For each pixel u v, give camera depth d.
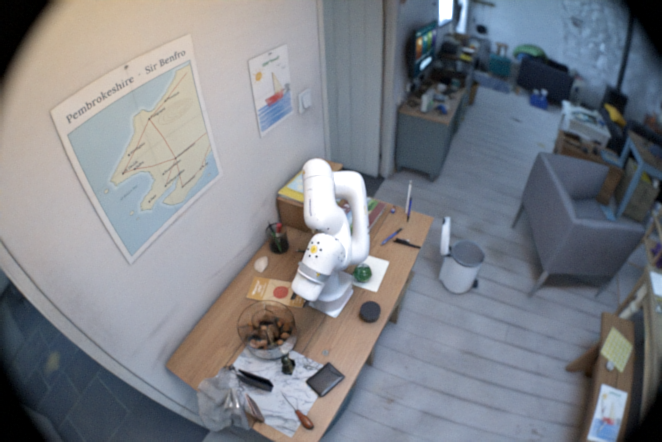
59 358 1.578
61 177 0.513
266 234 1.266
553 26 3.943
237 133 1.024
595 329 1.662
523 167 2.963
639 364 1.367
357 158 2.810
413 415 1.472
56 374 1.480
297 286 0.796
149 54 0.608
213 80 0.841
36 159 0.438
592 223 1.399
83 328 0.644
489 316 1.860
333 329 1.082
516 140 3.342
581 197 1.884
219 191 1.040
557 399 1.387
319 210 0.806
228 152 1.017
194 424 1.422
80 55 0.445
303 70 1.221
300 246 1.349
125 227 0.725
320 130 1.519
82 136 0.531
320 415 0.867
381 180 2.828
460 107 3.023
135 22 0.531
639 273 1.917
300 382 0.946
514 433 1.303
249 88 0.992
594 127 2.549
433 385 1.585
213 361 0.991
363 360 0.997
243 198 1.171
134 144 0.676
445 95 2.697
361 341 1.046
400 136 2.629
